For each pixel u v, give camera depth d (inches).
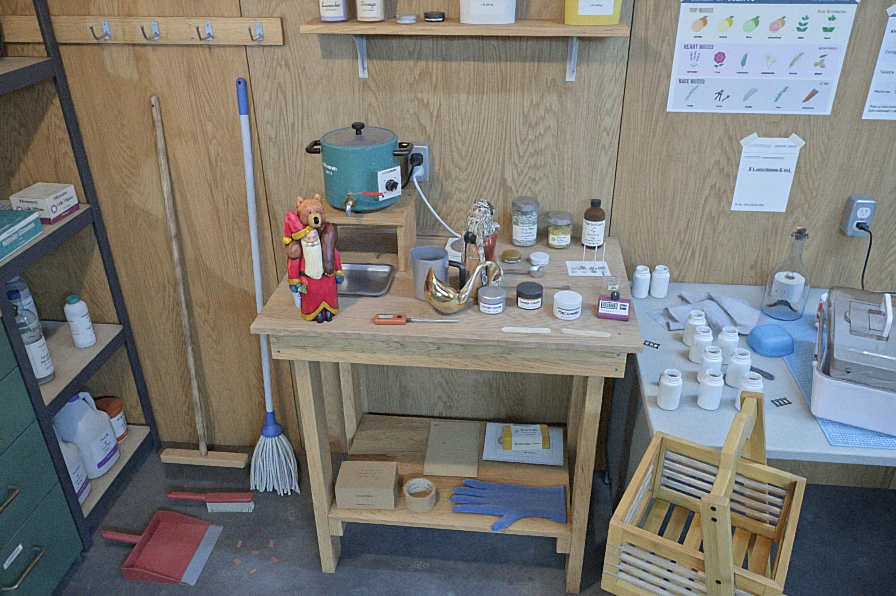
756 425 49.97
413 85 76.63
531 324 65.34
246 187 81.79
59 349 88.82
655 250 82.86
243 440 103.67
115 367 99.59
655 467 54.80
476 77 75.55
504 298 66.81
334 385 97.14
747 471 51.26
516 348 64.76
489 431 91.55
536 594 81.52
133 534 89.66
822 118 73.92
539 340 62.92
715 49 71.76
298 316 66.84
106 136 83.12
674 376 63.20
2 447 70.13
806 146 75.44
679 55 72.39
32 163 85.78
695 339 68.46
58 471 80.84
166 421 103.44
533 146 78.47
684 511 55.15
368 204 71.93
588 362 64.68
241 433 103.06
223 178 84.14
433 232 83.91
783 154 76.05
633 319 66.03
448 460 87.07
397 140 72.35
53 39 76.68
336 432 101.11
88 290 93.81
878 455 57.80
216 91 79.19
